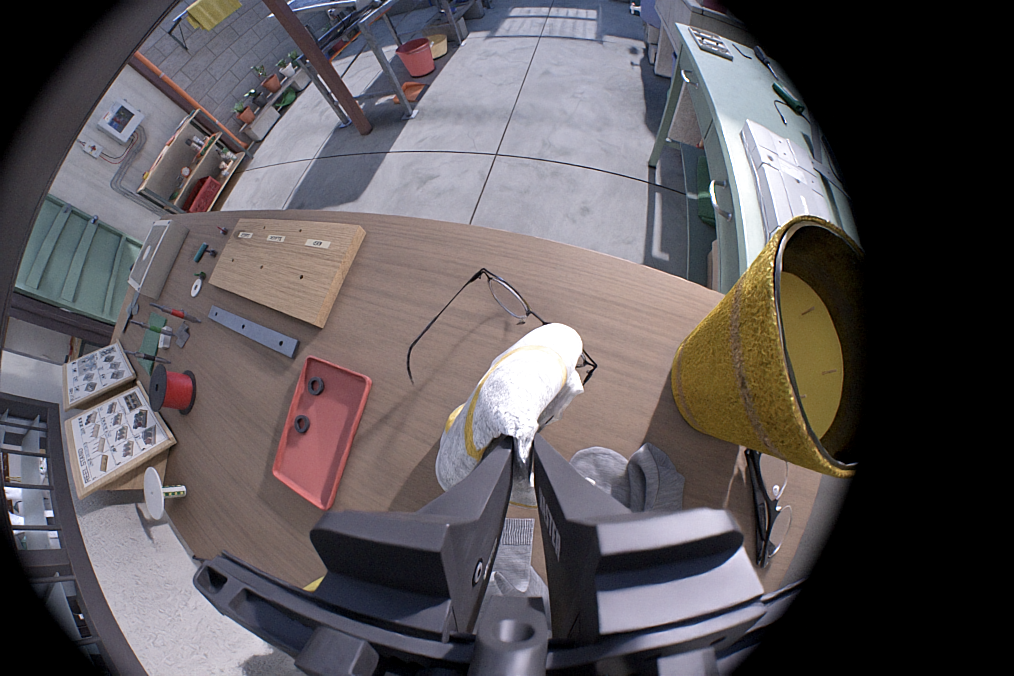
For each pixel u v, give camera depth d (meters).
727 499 0.164
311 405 0.350
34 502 0.224
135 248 1.803
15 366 0.401
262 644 0.287
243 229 0.488
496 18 1.830
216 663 0.208
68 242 1.143
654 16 0.800
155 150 1.727
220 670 0.200
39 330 1.221
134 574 0.265
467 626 0.057
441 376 0.304
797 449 0.061
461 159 1.433
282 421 0.365
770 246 0.079
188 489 0.416
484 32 1.791
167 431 0.450
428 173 1.484
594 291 0.268
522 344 0.204
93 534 0.268
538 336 0.212
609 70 1.247
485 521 0.067
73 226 1.199
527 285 0.295
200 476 0.408
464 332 0.307
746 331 0.096
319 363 0.360
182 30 1.250
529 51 1.528
